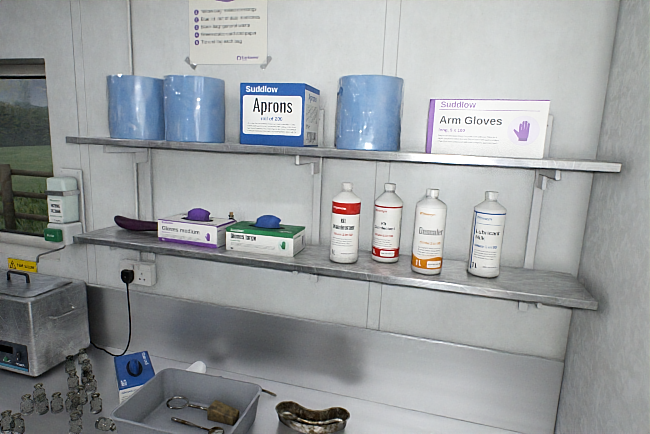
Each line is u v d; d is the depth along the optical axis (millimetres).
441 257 1197
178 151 1592
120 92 1348
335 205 1250
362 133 1153
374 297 1470
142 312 1751
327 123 1414
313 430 1330
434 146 1107
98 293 1800
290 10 1386
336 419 1412
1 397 1462
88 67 1642
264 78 1450
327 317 1533
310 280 1513
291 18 1390
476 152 1075
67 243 1702
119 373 1503
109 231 1549
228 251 1349
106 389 1531
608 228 1071
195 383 1462
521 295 1083
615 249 1016
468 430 1391
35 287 1624
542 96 1224
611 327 997
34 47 1698
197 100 1297
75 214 1730
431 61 1292
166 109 1329
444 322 1415
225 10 1447
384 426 1394
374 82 1125
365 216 1431
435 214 1157
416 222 1193
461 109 1071
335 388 1556
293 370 1594
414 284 1156
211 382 1447
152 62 1560
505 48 1230
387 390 1499
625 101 1038
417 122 1333
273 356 1608
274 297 1581
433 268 1187
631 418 859
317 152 1171
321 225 1481
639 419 827
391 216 1265
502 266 1307
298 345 1570
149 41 1550
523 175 1272
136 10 1544
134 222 1555
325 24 1362
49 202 1693
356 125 1155
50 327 1602
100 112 1661
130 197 1689
